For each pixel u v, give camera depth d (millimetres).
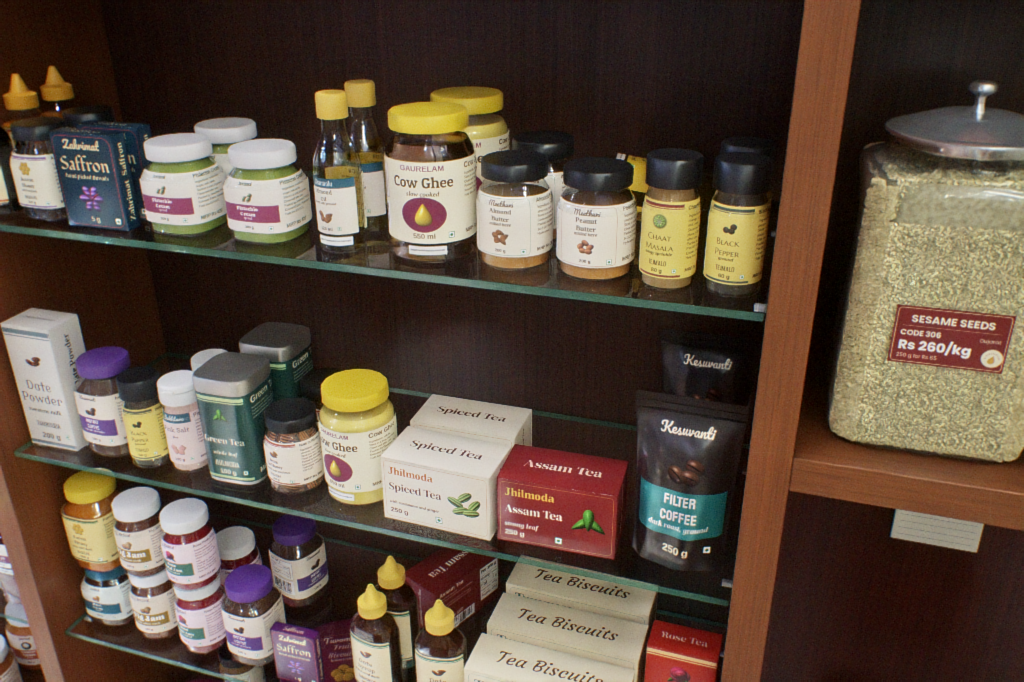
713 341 978
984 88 696
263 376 1026
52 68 1052
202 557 1140
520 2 992
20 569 1183
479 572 1245
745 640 853
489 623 1115
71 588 1249
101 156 914
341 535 1417
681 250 760
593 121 1020
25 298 1110
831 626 1194
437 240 834
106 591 1223
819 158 655
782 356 726
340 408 959
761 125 964
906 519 1076
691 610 1257
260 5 1092
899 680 1195
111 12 1163
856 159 947
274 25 1097
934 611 1136
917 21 878
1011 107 882
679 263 765
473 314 1174
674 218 748
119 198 929
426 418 1028
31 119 971
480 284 811
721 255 751
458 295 1170
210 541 1146
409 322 1211
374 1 1045
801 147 656
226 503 1471
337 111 824
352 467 982
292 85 1123
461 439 987
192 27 1134
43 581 1198
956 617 1129
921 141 688
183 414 1038
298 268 1234
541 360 1170
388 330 1228
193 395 1038
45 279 1135
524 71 1022
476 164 895
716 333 1077
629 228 788
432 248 837
